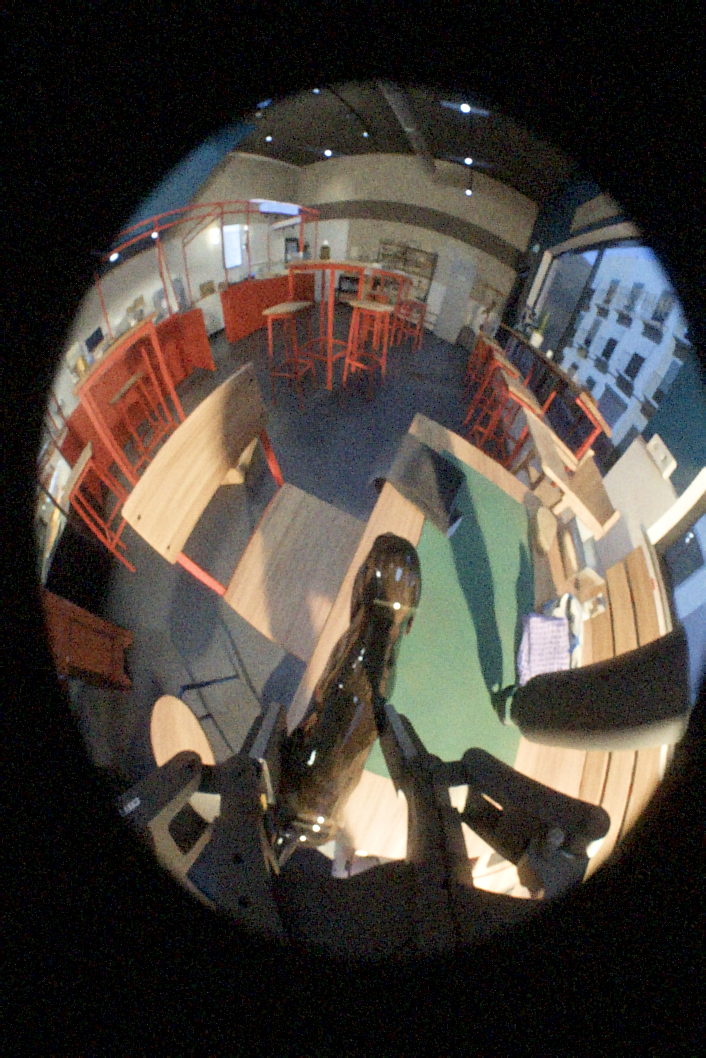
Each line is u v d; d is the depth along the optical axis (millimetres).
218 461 336
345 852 143
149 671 429
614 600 372
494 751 166
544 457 532
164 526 219
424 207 1978
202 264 1389
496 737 176
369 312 1227
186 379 1707
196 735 232
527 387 1717
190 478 269
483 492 384
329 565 544
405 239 2768
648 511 261
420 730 180
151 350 912
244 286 1868
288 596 480
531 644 228
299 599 484
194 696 515
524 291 1772
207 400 261
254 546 517
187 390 1568
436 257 2887
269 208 1117
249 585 465
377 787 142
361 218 2512
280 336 2509
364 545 283
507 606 274
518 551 332
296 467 1258
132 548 653
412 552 83
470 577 287
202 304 1920
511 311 2659
